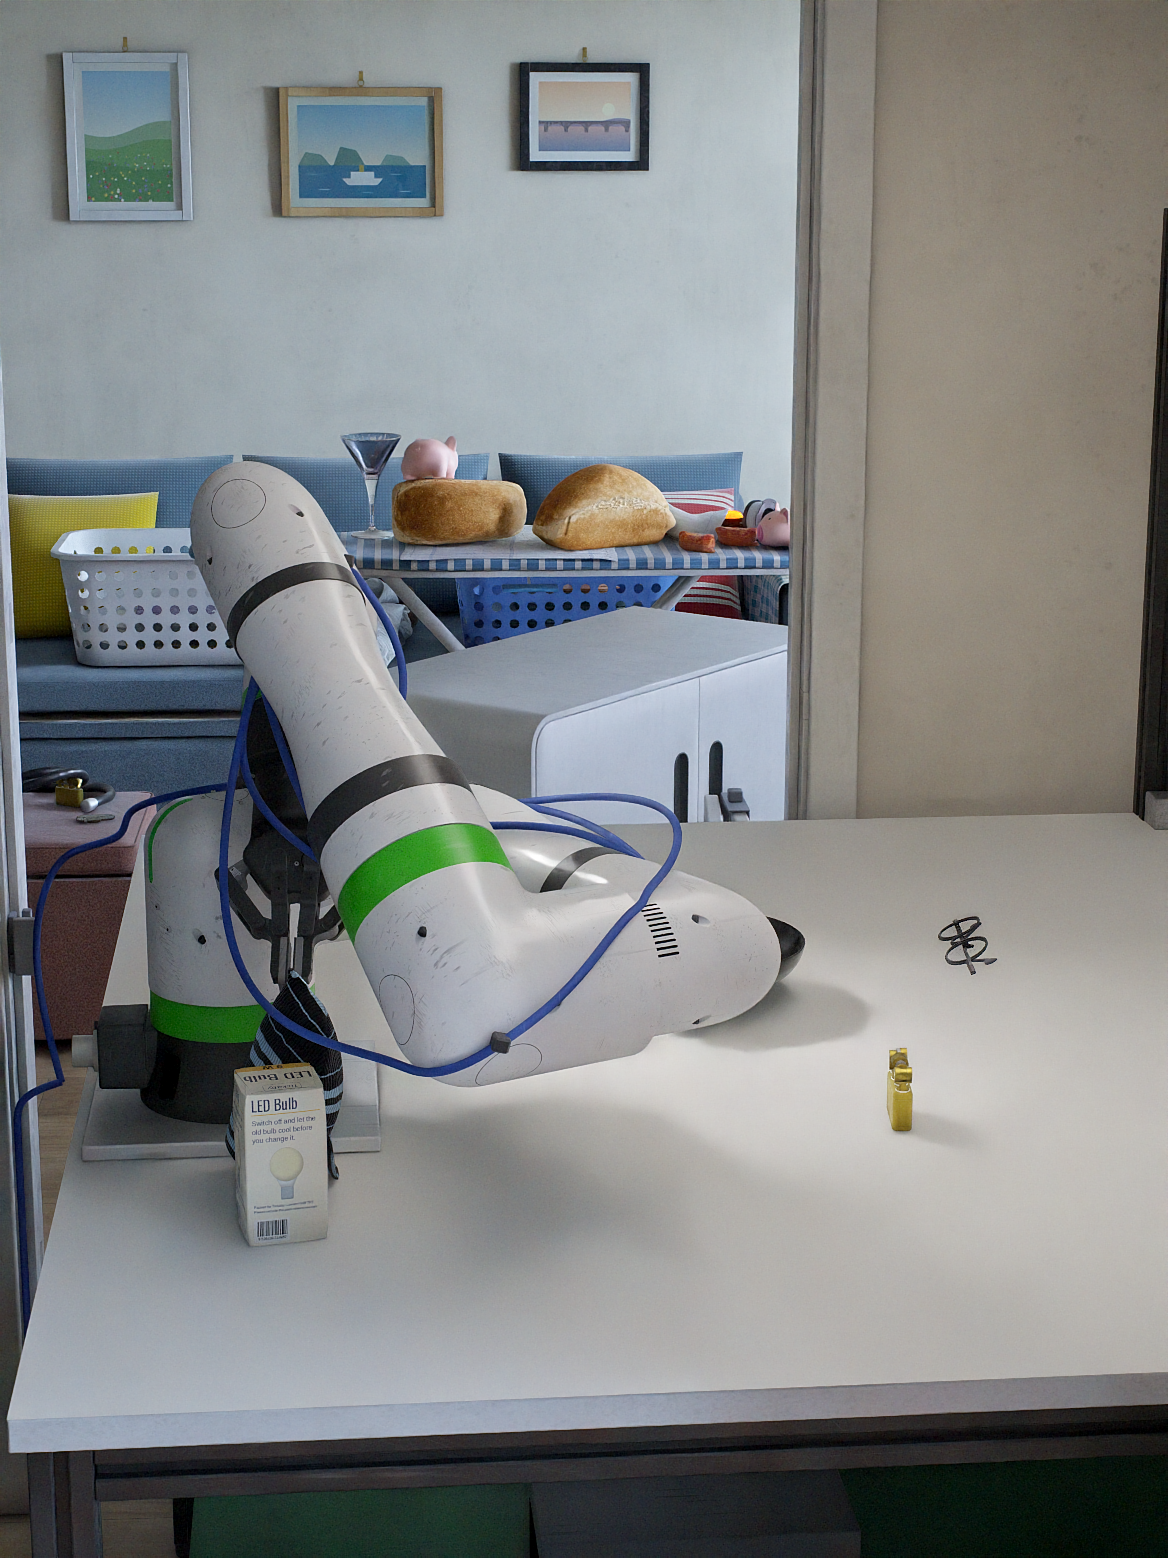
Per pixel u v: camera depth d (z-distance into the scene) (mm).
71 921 4950
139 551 6499
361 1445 1791
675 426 7056
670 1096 2320
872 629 3216
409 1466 1799
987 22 3059
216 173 6829
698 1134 2235
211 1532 2897
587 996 1881
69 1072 4929
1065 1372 1821
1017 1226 2056
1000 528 3197
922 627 3219
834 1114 2280
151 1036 2246
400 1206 2090
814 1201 2101
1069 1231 2047
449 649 5082
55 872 2326
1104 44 3073
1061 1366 1830
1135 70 3082
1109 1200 2104
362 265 6907
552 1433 1802
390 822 1911
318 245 6888
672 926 1938
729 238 6951
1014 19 3060
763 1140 2223
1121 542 3211
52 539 6562
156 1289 1944
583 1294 1938
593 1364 1831
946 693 3241
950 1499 2969
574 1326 1887
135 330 6908
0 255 6842
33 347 6901
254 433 6989
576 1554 2598
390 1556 2850
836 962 2678
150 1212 2077
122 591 6508
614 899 1927
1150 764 3183
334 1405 1773
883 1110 2289
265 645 2025
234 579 2051
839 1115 2278
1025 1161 2181
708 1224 2058
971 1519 2927
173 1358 1838
